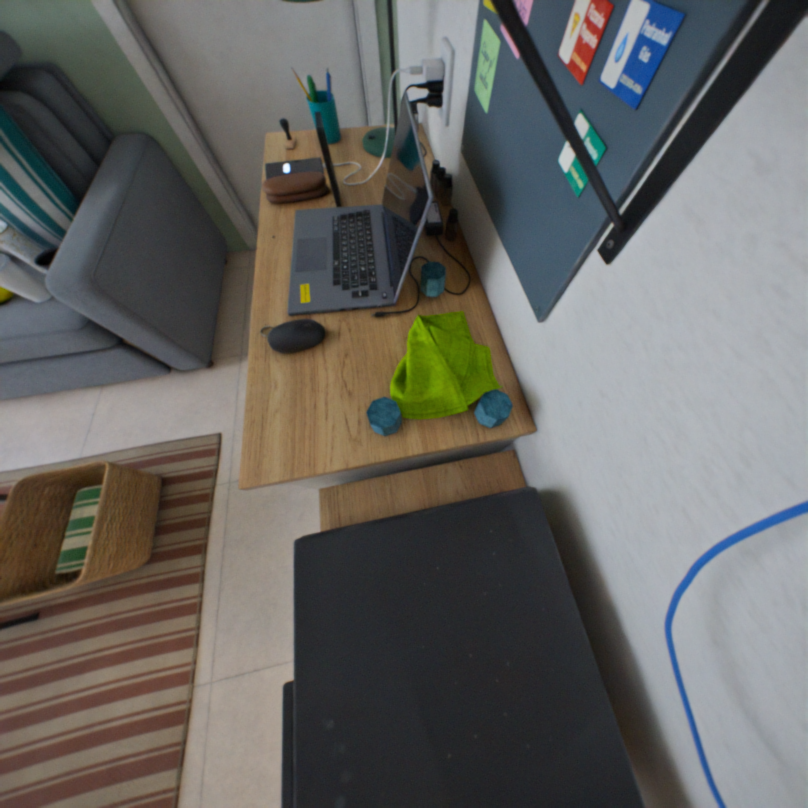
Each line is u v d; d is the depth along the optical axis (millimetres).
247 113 1187
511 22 124
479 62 441
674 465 242
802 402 159
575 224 296
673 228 211
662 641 288
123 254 900
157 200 1085
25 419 1210
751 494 191
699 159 188
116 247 884
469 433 470
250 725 837
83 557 875
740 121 165
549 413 432
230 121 1199
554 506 465
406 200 491
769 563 187
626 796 277
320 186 704
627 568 320
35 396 1256
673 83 186
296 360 520
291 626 938
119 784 777
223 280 1573
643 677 324
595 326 307
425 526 373
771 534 183
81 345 960
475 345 534
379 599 338
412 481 558
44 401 1247
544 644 325
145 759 798
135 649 897
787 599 181
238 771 798
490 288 579
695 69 173
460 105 573
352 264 607
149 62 979
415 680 309
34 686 855
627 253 253
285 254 636
